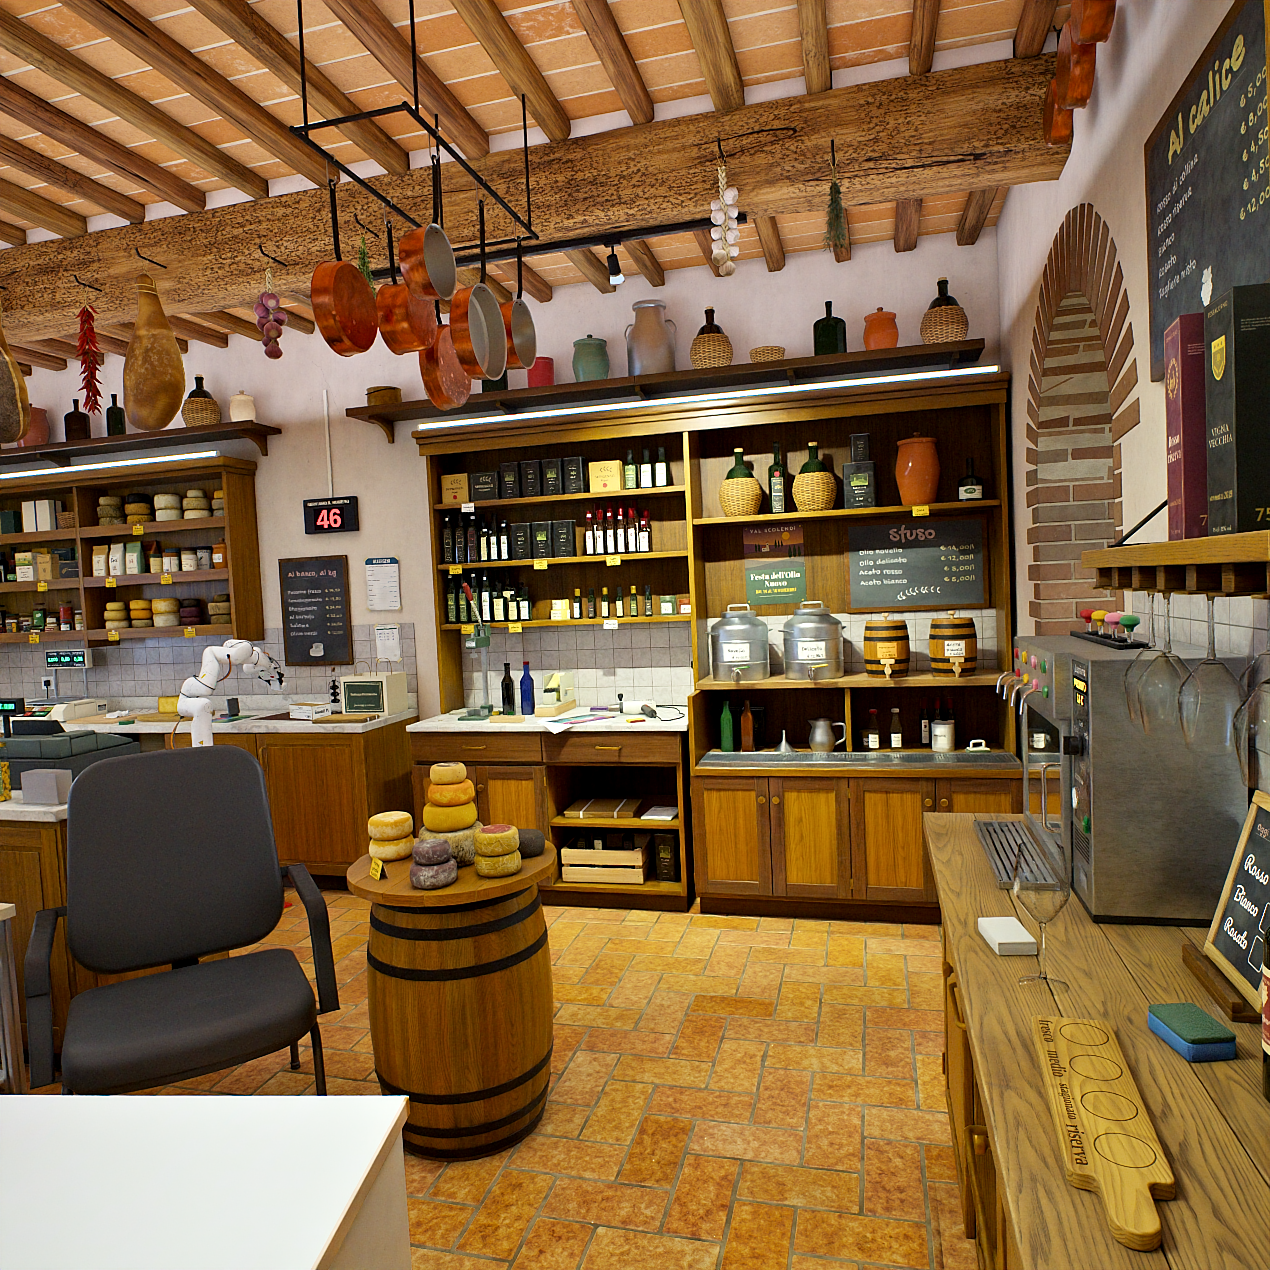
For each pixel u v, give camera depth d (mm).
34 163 3029
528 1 2398
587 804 4443
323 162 3165
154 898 2650
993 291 4152
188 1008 2327
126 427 5474
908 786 3795
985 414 4186
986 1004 1287
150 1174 878
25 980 2237
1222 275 1520
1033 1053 1148
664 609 4467
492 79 2762
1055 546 3373
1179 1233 821
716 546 4557
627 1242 2057
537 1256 2025
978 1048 1168
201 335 5034
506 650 4894
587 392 4489
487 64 2680
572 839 4459
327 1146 915
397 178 3202
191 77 2544
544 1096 2535
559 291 4699
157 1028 2221
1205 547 906
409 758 4943
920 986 3280
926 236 4213
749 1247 2023
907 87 2722
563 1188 2257
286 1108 987
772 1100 2602
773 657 4517
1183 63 1712
